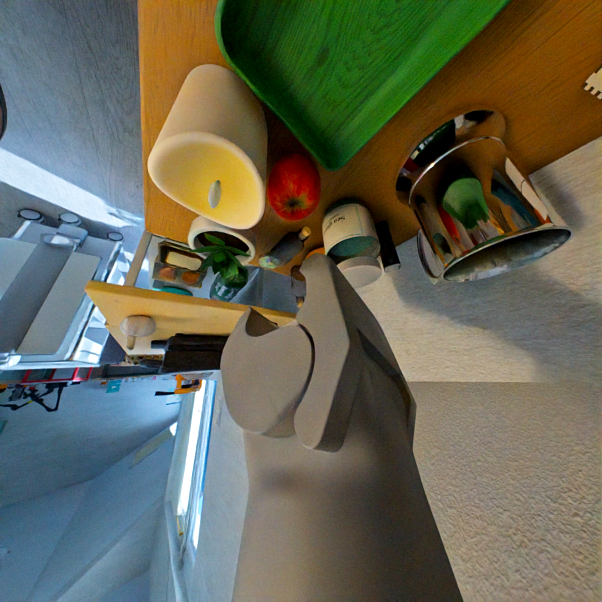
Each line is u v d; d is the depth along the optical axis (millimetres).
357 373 57
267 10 117
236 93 133
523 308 229
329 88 152
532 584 159
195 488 1271
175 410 4344
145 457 3074
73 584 1411
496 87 162
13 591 1560
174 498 1575
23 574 1697
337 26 124
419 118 179
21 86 604
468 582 174
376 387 70
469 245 149
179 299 336
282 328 84
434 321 302
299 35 127
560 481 204
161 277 853
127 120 702
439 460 278
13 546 2012
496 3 109
